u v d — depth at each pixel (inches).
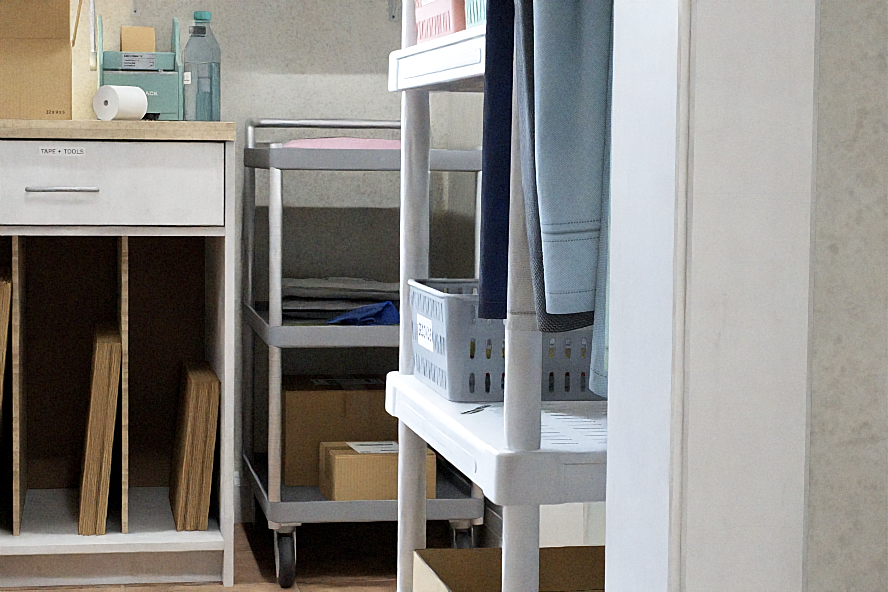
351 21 182.91
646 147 40.40
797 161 38.18
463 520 158.64
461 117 178.68
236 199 182.29
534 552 81.26
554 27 57.52
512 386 80.72
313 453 167.70
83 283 178.96
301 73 182.48
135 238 179.45
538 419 81.01
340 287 169.59
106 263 179.18
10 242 177.63
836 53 38.82
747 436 38.41
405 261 107.26
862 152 39.05
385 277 185.11
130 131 151.93
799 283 38.36
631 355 41.53
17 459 157.30
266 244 183.04
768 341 38.34
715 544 38.52
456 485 168.38
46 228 152.55
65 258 178.54
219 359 161.52
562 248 58.04
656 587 39.76
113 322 176.58
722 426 38.37
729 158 38.01
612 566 43.06
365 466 158.32
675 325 38.63
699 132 38.03
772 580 38.69
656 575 39.76
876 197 39.16
